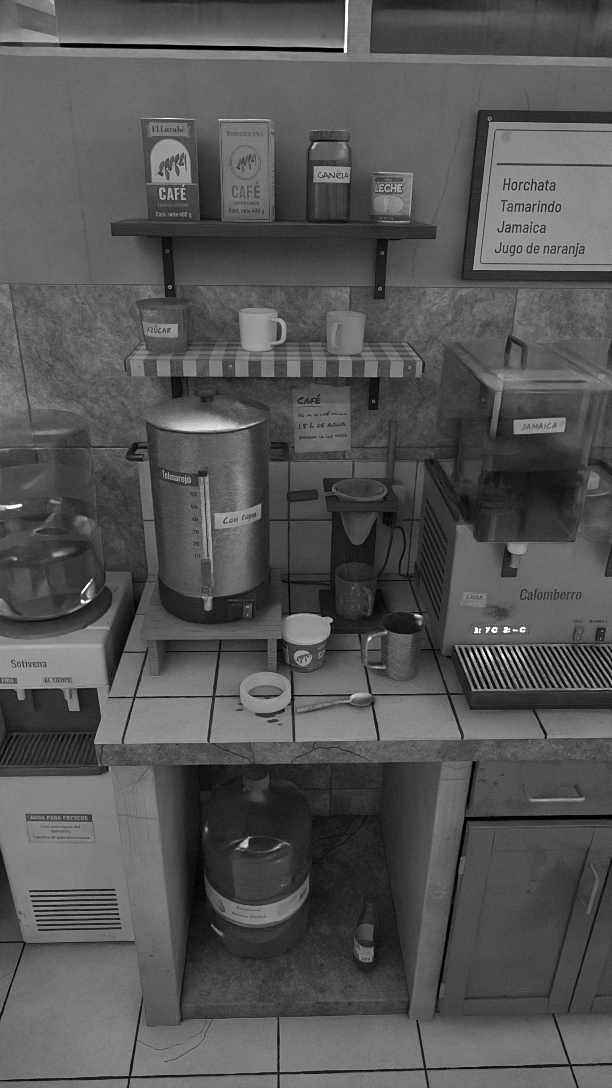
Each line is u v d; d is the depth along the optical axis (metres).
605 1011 1.675
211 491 1.271
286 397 1.628
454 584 1.392
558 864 1.458
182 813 1.748
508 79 1.369
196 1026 1.701
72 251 1.479
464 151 1.420
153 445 1.279
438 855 1.468
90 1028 1.695
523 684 1.332
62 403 1.619
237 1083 1.594
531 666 1.383
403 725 1.308
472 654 1.416
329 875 2.009
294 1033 1.690
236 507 1.301
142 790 1.364
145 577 1.823
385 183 1.325
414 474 1.703
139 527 1.761
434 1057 1.646
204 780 2.133
